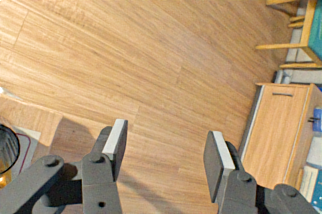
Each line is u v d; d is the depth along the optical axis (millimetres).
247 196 98
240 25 1908
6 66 1038
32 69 1100
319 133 1882
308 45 1699
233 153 133
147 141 1515
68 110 1214
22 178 94
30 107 395
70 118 1224
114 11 1296
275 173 1750
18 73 1069
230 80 1912
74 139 1248
